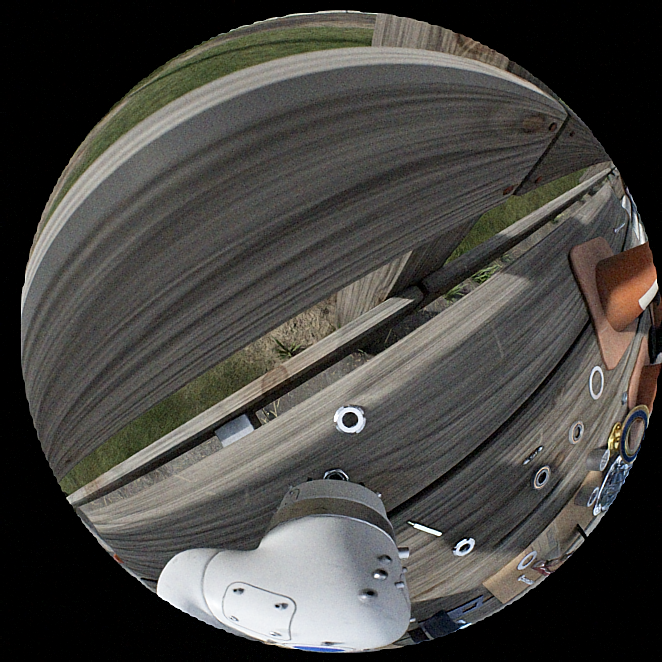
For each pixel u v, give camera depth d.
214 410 0.384
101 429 0.119
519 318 0.297
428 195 0.117
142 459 0.355
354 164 0.073
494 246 0.466
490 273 0.948
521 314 0.298
